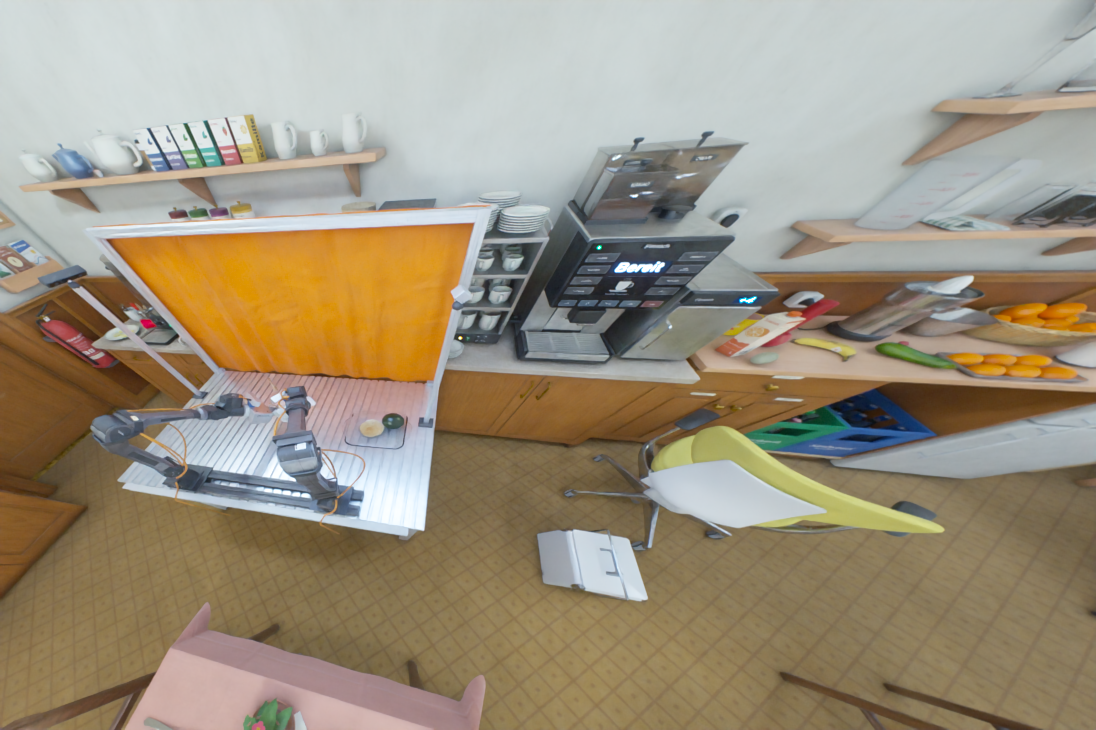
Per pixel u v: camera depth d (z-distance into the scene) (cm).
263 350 136.1
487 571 142.7
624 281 86.8
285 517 171.1
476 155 101.7
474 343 136.4
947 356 103.9
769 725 102.2
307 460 58.7
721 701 107.1
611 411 140.8
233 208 122.5
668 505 124.0
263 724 60.4
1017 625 113.8
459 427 185.4
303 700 68.1
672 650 117.6
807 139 85.2
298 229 75.8
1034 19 64.1
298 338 122.2
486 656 121.3
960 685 104.7
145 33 89.7
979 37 67.0
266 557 156.4
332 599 140.3
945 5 64.5
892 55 70.9
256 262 91.2
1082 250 92.1
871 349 111.2
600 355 112.2
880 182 90.3
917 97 75.6
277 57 89.3
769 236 107.5
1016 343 105.9
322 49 86.3
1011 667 106.5
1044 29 64.9
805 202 97.5
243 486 104.4
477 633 126.7
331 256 85.7
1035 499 143.2
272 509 97.6
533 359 121.1
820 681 108.3
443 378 141.1
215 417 93.5
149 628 138.7
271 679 71.3
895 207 91.9
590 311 102.5
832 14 67.7
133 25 88.7
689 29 72.7
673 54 76.3
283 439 62.2
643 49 76.4
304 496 99.5
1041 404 108.1
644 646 119.1
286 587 145.6
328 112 98.5
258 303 108.0
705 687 109.8
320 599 140.7
